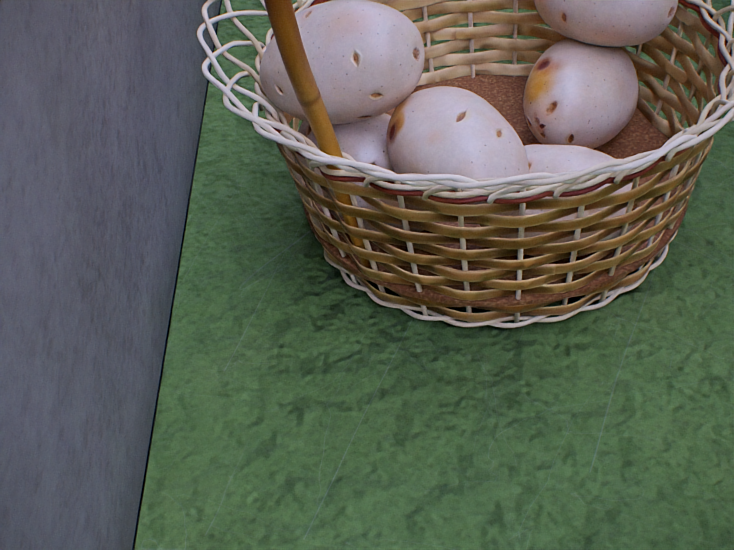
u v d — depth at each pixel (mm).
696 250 756
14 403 458
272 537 623
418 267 690
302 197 737
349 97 659
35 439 480
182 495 647
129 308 642
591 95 742
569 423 664
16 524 453
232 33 979
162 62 763
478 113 646
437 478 643
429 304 708
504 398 680
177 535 628
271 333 730
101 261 592
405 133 654
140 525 634
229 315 744
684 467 637
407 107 664
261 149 864
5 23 473
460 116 645
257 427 677
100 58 613
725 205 785
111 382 598
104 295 594
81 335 551
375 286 753
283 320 737
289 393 694
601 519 617
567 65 749
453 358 705
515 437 659
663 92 787
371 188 651
